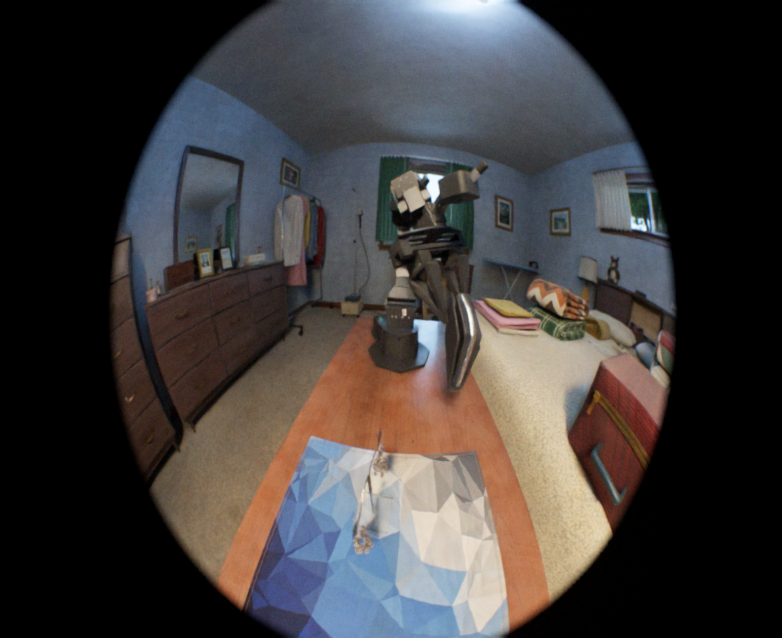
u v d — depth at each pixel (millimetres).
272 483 160
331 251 2647
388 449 267
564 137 630
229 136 590
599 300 777
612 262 535
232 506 250
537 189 1812
